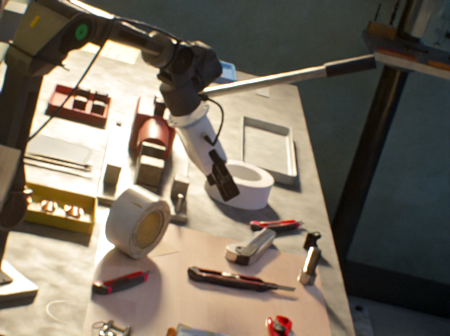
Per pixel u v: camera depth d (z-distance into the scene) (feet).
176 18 13.590
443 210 14.415
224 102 10.247
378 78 13.855
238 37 13.673
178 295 6.783
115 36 6.251
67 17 5.889
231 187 7.159
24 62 5.874
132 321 6.375
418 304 14.830
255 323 6.720
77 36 5.938
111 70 10.232
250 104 10.387
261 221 8.092
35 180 7.729
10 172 4.308
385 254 14.599
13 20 8.926
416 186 14.307
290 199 8.598
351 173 13.281
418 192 14.333
